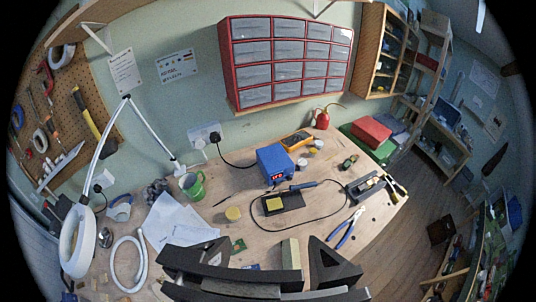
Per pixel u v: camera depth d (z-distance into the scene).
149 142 0.504
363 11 0.442
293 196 0.541
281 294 0.055
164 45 0.310
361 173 0.611
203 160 0.716
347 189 0.541
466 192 1.154
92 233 0.122
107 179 0.427
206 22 0.324
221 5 0.298
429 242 0.948
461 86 0.871
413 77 1.166
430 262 0.782
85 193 0.154
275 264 0.384
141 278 0.279
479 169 0.851
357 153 0.699
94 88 0.224
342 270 0.076
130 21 0.180
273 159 0.561
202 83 0.475
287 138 0.721
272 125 0.777
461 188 1.170
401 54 0.607
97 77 0.220
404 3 0.395
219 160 0.678
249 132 0.739
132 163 0.507
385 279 0.844
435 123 1.383
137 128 0.437
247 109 0.473
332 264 0.090
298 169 0.632
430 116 1.417
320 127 0.821
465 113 0.973
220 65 0.460
